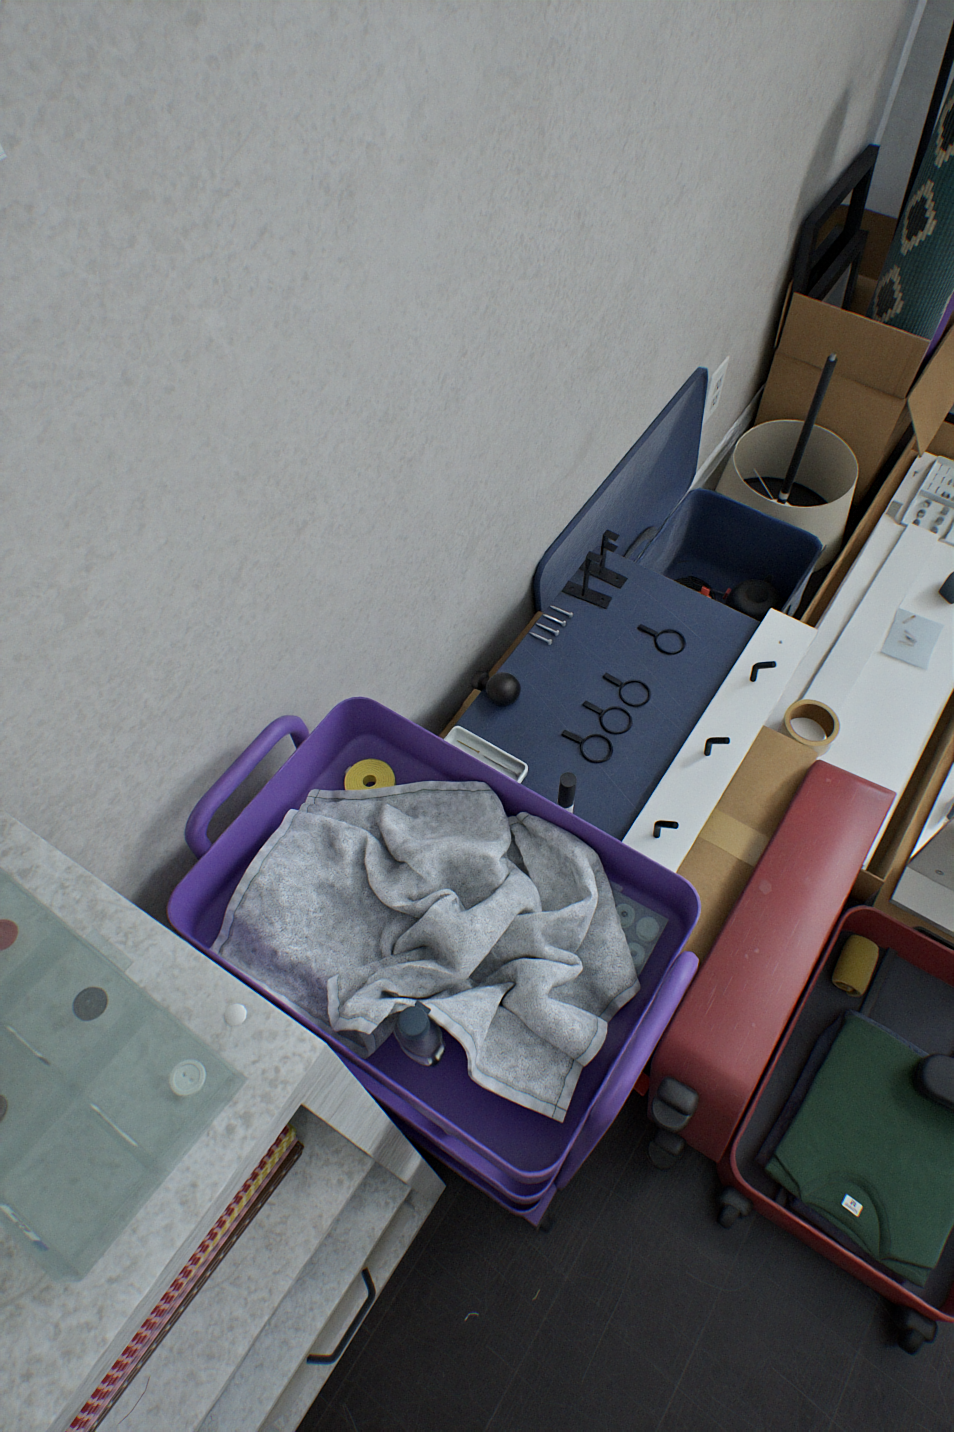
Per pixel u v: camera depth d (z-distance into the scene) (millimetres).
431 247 776
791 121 1400
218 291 602
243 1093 470
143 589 676
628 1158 1398
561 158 886
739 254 1494
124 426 589
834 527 1905
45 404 532
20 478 542
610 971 823
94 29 455
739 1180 1284
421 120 690
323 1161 768
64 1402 405
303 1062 478
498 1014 789
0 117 438
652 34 921
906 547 1897
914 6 1629
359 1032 806
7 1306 424
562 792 1010
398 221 723
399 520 954
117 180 504
